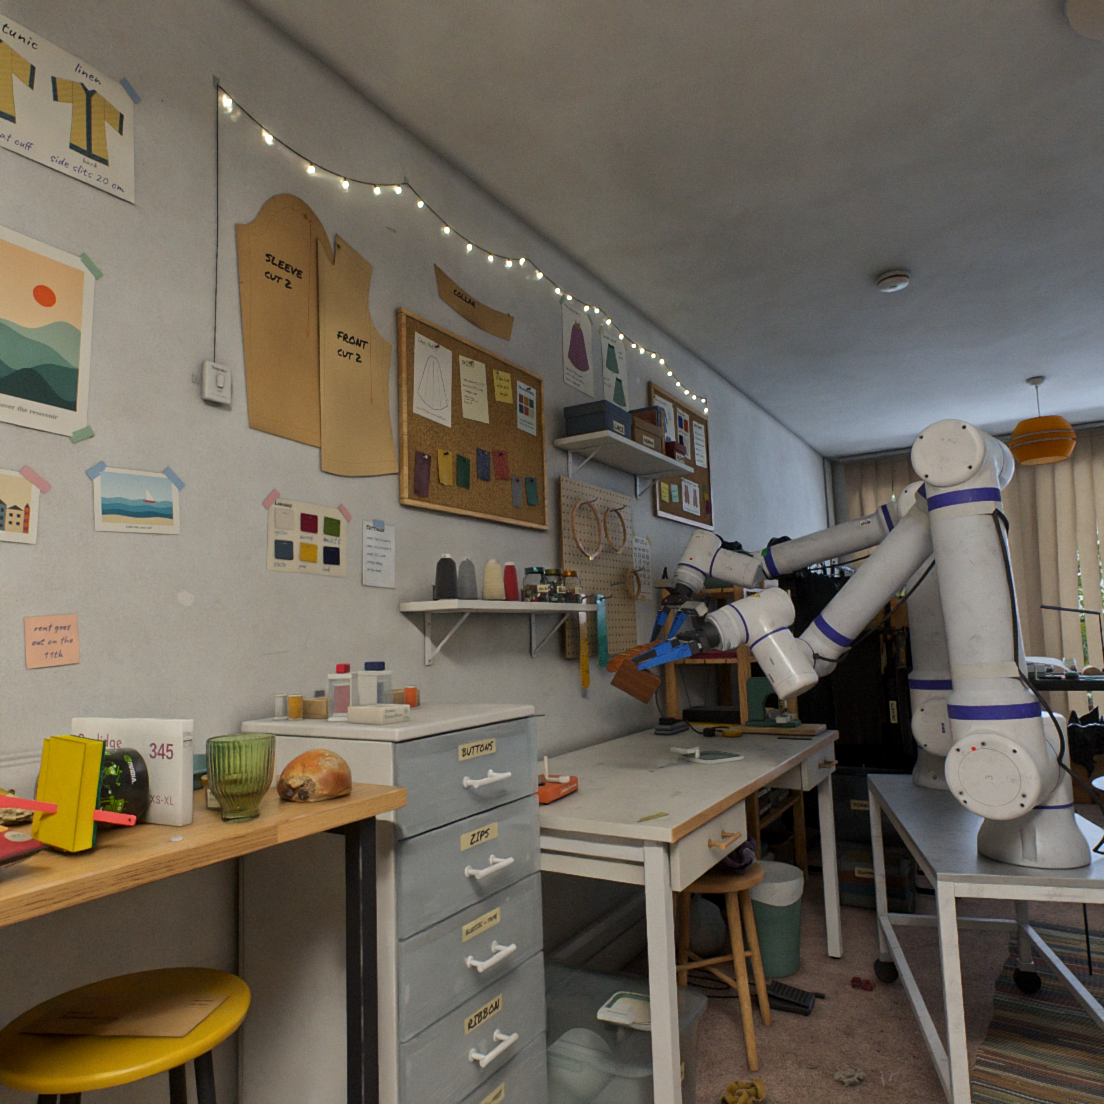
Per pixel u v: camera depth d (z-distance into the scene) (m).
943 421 1.523
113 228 1.322
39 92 1.232
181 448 1.398
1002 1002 2.282
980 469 1.493
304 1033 1.297
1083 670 4.801
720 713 3.048
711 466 3.839
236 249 1.533
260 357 1.559
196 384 1.434
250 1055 1.360
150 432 1.350
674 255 2.744
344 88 1.831
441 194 2.123
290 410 1.613
